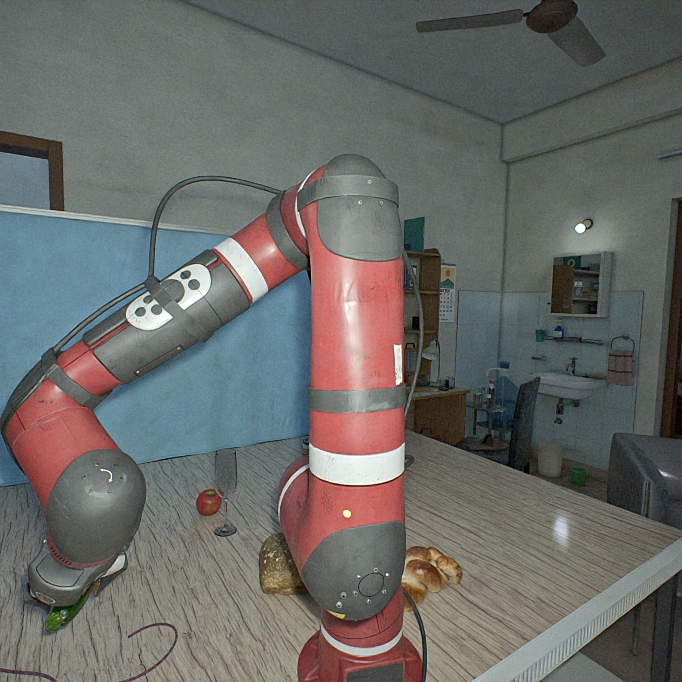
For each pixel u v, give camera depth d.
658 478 1.814
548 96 3.502
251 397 1.868
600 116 3.348
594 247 3.517
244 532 1.169
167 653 0.758
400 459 0.470
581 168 3.586
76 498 0.429
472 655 0.775
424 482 1.525
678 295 3.159
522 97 3.528
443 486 1.495
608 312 3.431
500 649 0.790
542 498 1.418
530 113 3.816
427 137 3.568
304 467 0.624
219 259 0.555
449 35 2.739
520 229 4.060
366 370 0.440
